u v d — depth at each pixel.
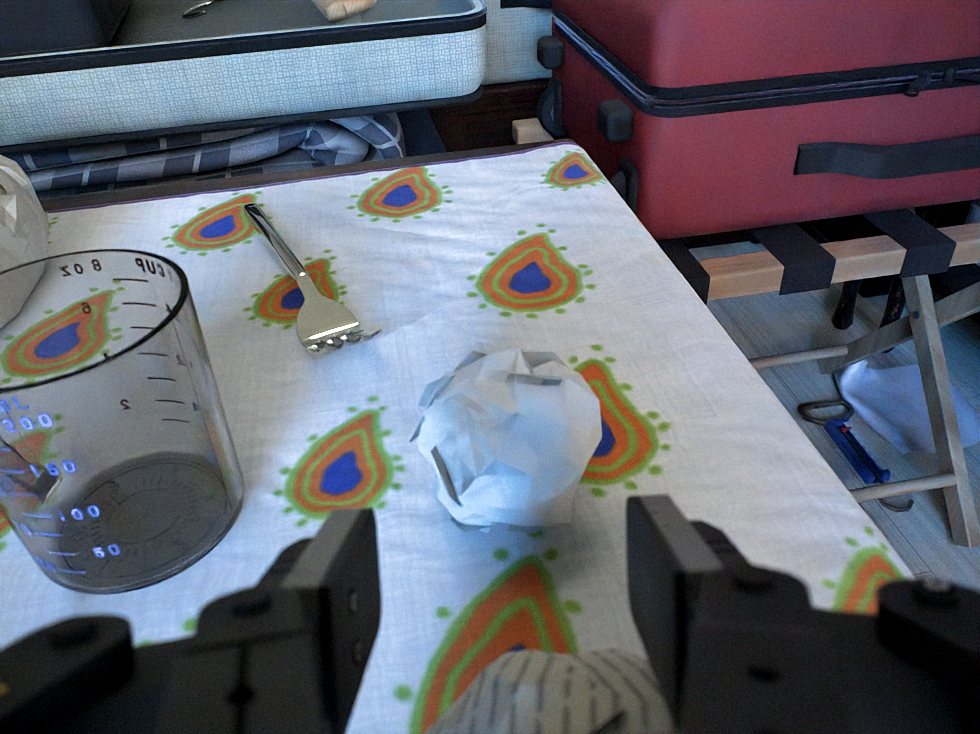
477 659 0.202
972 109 0.675
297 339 0.328
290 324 0.338
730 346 0.305
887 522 1.076
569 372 0.219
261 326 0.337
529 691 0.122
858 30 0.615
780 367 1.372
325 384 0.301
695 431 0.267
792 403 1.292
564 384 0.215
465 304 0.344
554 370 0.218
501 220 0.410
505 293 0.350
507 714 0.119
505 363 0.220
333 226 0.414
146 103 0.556
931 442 1.199
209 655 0.070
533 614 0.212
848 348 1.253
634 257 0.363
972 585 0.986
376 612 0.133
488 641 0.206
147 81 0.547
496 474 0.209
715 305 1.545
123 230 0.423
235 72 0.554
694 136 0.644
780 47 0.612
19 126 0.551
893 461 1.171
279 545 0.237
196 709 0.061
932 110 0.669
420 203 0.432
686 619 0.099
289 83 0.566
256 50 0.546
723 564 0.110
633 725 0.114
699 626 0.071
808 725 0.055
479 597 0.218
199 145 0.660
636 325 0.321
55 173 0.631
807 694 0.059
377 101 0.591
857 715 0.083
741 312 1.520
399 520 0.242
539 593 0.218
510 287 0.354
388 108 0.593
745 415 0.269
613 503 0.244
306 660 0.068
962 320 1.461
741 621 0.082
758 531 0.230
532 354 0.228
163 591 0.225
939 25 0.625
